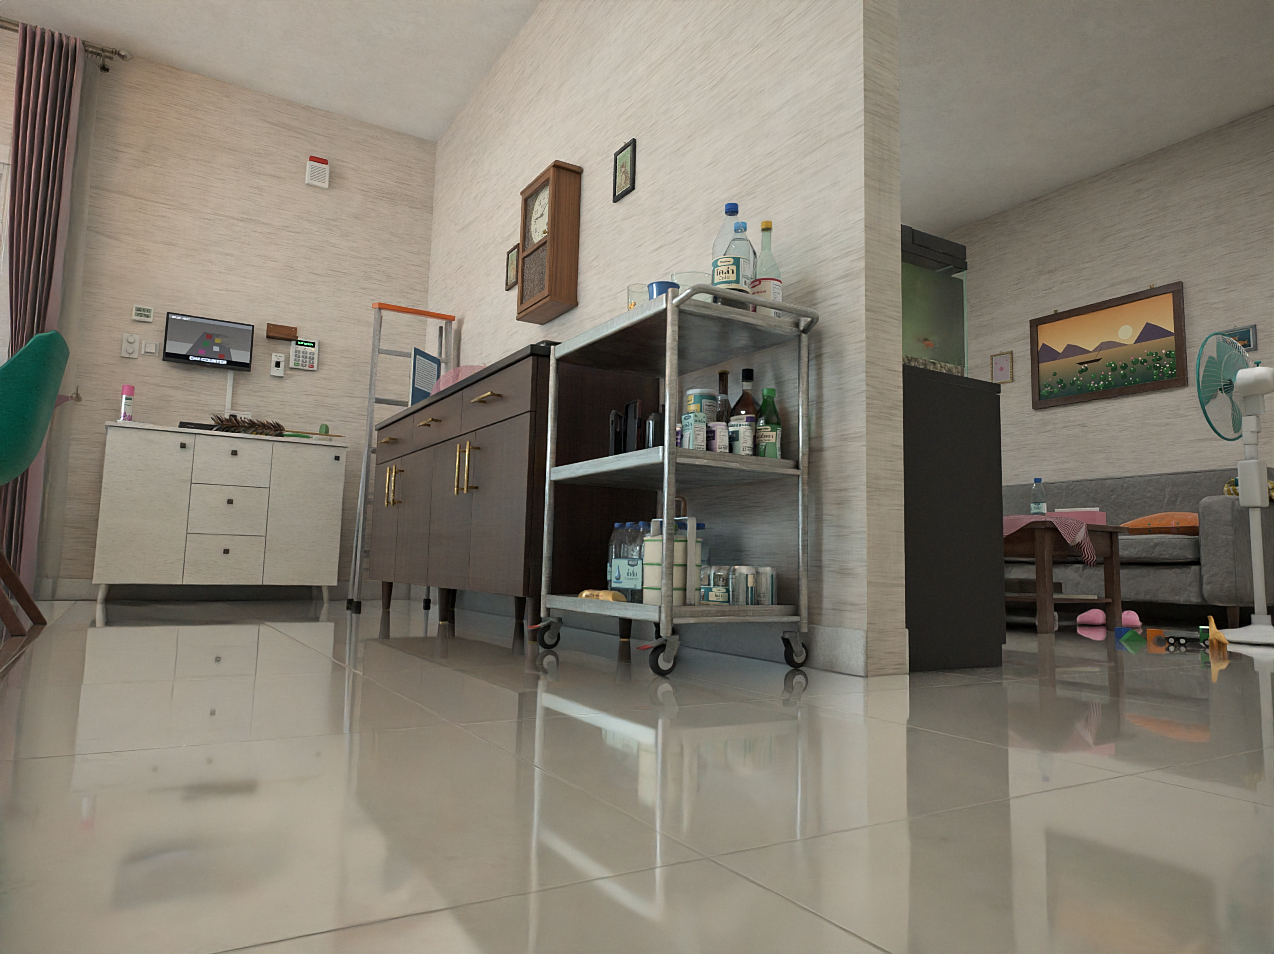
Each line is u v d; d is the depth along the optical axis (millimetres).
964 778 935
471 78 4374
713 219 2452
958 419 2084
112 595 3991
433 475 3119
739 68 2401
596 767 945
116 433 3708
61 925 513
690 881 610
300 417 4513
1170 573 3857
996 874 639
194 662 1775
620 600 2064
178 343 4184
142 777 856
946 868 650
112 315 4100
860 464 1874
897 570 1883
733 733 1157
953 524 2041
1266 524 3771
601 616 2810
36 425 2397
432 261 4924
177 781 844
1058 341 5361
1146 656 2430
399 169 4918
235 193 4440
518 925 529
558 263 3168
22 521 3685
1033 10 3741
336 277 4676
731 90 2427
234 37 4077
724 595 1943
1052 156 5042
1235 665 2237
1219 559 3670
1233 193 4569
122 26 4013
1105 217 5178
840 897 587
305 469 4106
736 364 2299
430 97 4564
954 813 798
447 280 4640
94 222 4095
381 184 4854
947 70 4204
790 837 715
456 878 605
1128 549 4001
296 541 4056
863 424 1876
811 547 1988
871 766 982
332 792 818
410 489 3365
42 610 3202
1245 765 1035
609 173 3051
